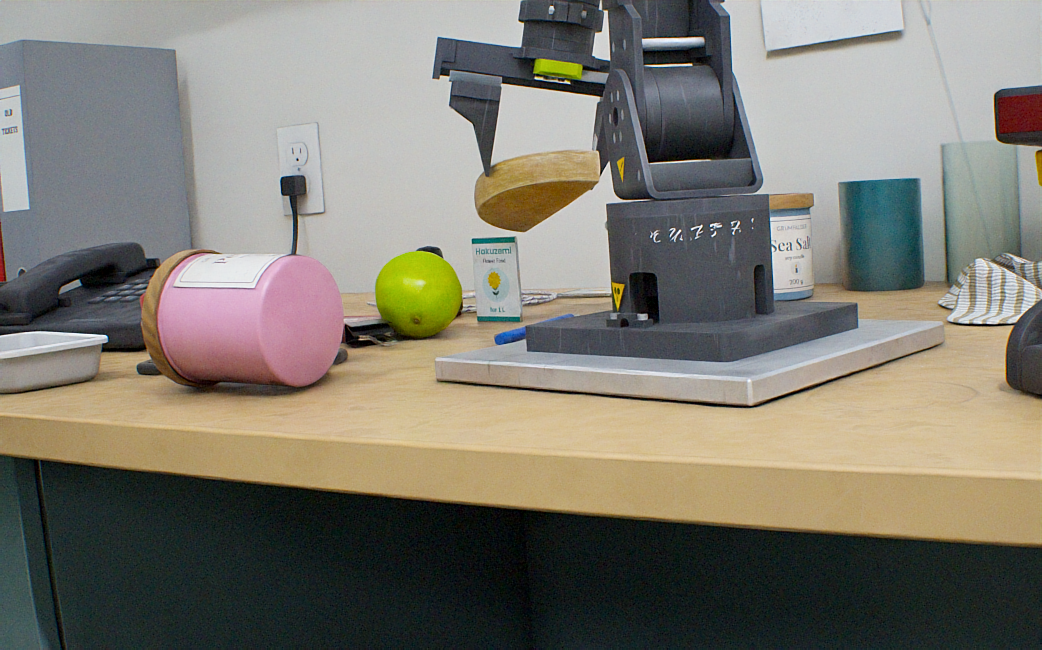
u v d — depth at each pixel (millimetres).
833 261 1167
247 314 660
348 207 1465
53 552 772
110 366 874
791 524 440
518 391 641
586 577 1271
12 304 1024
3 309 1022
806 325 650
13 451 680
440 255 1076
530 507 499
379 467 536
